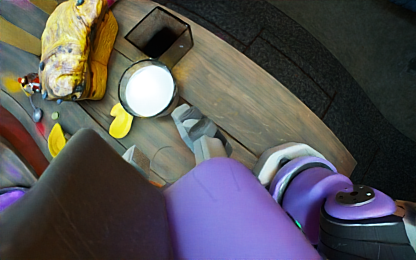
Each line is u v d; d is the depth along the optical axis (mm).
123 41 349
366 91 1041
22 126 358
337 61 1045
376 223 99
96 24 246
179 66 347
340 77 1047
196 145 76
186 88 347
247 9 1062
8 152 277
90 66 279
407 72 1025
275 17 1056
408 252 97
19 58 361
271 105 342
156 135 350
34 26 358
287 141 342
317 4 1040
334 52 1047
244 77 343
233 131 345
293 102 341
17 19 359
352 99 1046
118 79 351
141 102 266
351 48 1038
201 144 74
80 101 355
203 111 347
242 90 344
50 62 213
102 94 338
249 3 1060
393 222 97
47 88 223
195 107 107
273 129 343
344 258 111
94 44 274
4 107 365
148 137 351
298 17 1051
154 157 351
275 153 297
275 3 1055
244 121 344
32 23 358
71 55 220
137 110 267
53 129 335
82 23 216
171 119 349
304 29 1050
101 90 331
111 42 336
